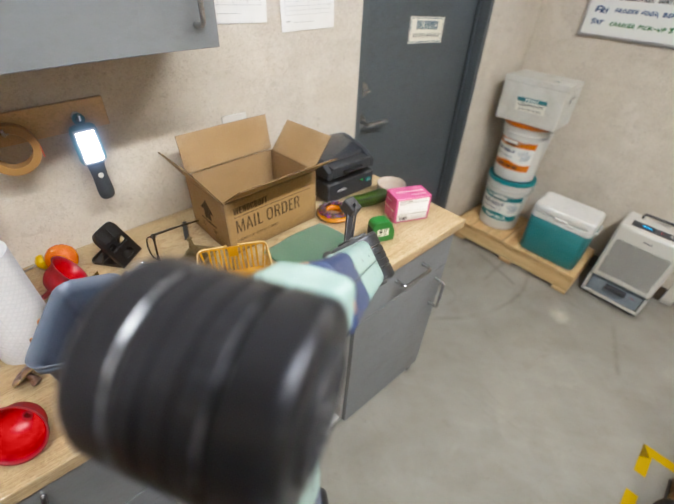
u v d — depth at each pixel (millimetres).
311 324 125
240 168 1094
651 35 1667
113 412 115
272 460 103
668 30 1612
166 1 603
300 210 1057
